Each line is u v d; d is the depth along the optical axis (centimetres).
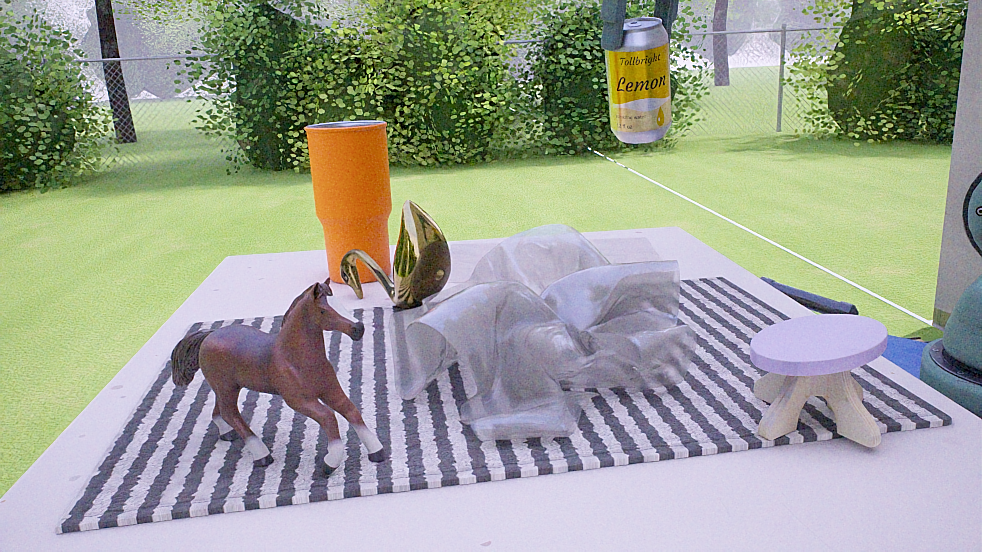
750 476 44.4
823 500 41.8
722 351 61.5
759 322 67.5
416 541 39.8
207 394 57.9
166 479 46.1
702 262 88.5
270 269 94.0
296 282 87.9
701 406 52.3
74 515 42.8
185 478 46.2
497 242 102.3
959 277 277.4
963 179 271.8
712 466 45.7
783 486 43.3
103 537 41.4
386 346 65.9
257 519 42.4
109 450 50.0
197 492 44.6
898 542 38.0
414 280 71.3
